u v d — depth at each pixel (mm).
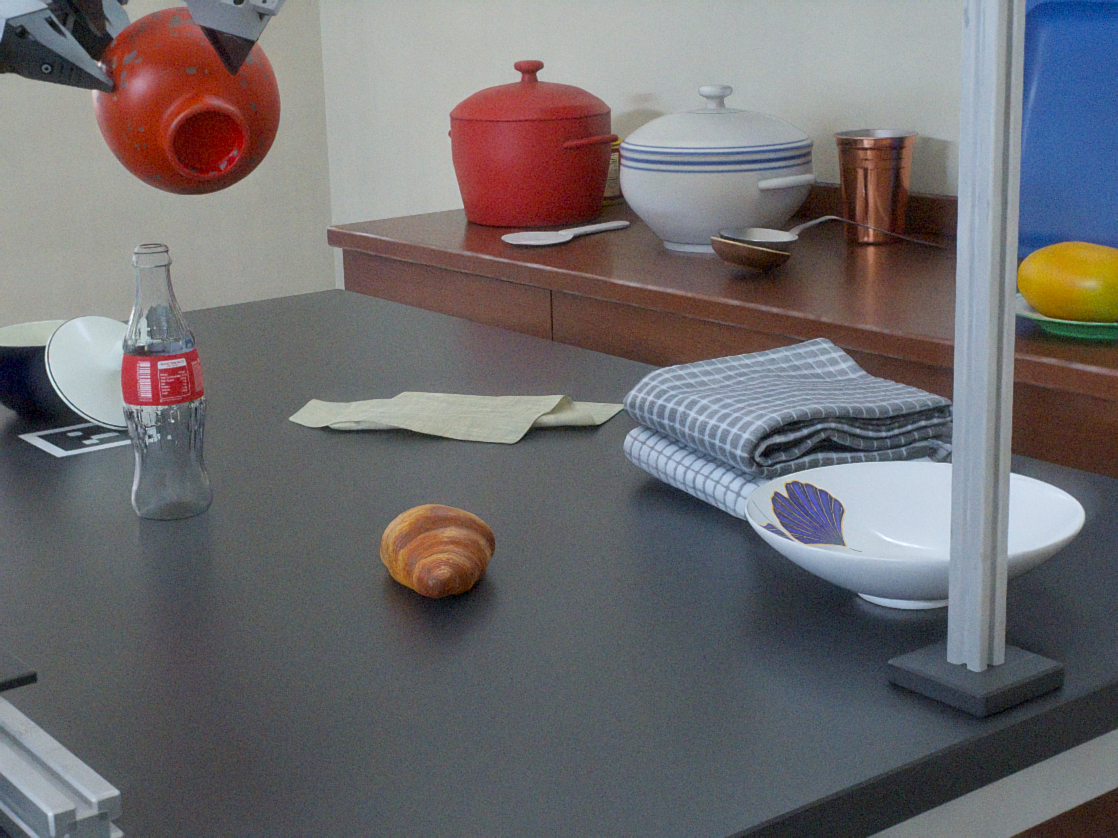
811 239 2097
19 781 741
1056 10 1934
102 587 1060
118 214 2918
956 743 823
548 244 2115
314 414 1423
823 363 1269
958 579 870
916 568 919
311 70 3091
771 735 836
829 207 2224
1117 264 1516
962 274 836
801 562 962
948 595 953
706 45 2371
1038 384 1488
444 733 849
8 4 1166
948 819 844
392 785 797
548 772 805
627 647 946
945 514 1066
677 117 2023
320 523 1168
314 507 1202
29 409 1445
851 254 1989
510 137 2205
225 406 1480
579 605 1009
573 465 1282
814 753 817
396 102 2949
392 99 2957
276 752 834
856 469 1089
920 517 1069
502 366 1594
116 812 731
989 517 855
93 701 897
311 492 1236
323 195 3147
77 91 2840
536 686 900
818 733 837
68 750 842
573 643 954
